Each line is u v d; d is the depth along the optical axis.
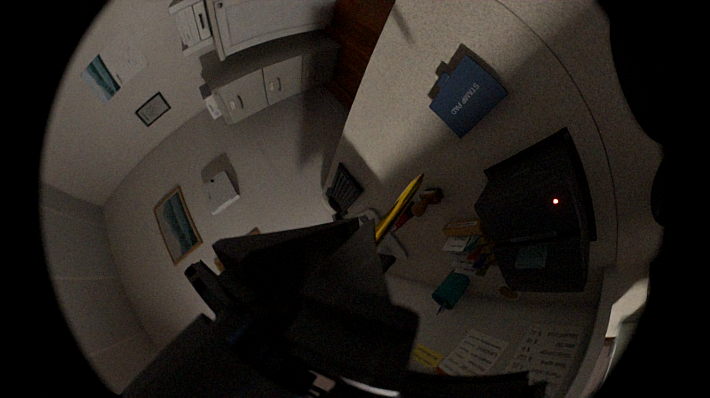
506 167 0.186
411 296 0.648
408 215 0.422
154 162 1.006
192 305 0.847
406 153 0.355
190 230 1.005
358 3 0.724
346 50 1.119
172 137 1.114
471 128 0.198
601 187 0.067
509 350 0.175
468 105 0.182
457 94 0.184
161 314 0.696
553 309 0.159
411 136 0.317
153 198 0.943
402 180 0.419
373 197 0.594
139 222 0.838
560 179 0.080
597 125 0.051
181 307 0.803
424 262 0.567
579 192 0.085
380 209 0.605
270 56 0.908
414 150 0.332
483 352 0.221
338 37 1.068
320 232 0.085
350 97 1.475
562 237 0.090
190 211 1.044
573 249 0.074
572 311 0.109
